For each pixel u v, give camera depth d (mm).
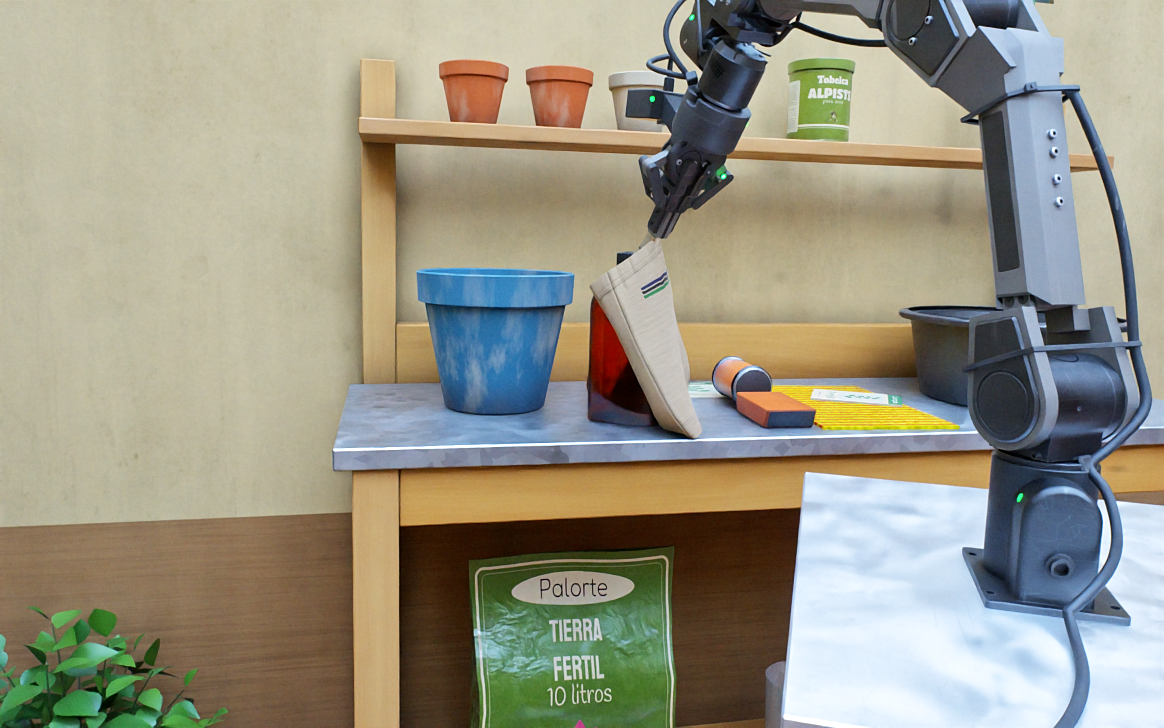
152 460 1329
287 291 1338
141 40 1251
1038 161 558
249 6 1275
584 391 1306
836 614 522
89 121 1250
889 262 1547
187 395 1327
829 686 438
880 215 1531
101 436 1309
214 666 1389
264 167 1308
